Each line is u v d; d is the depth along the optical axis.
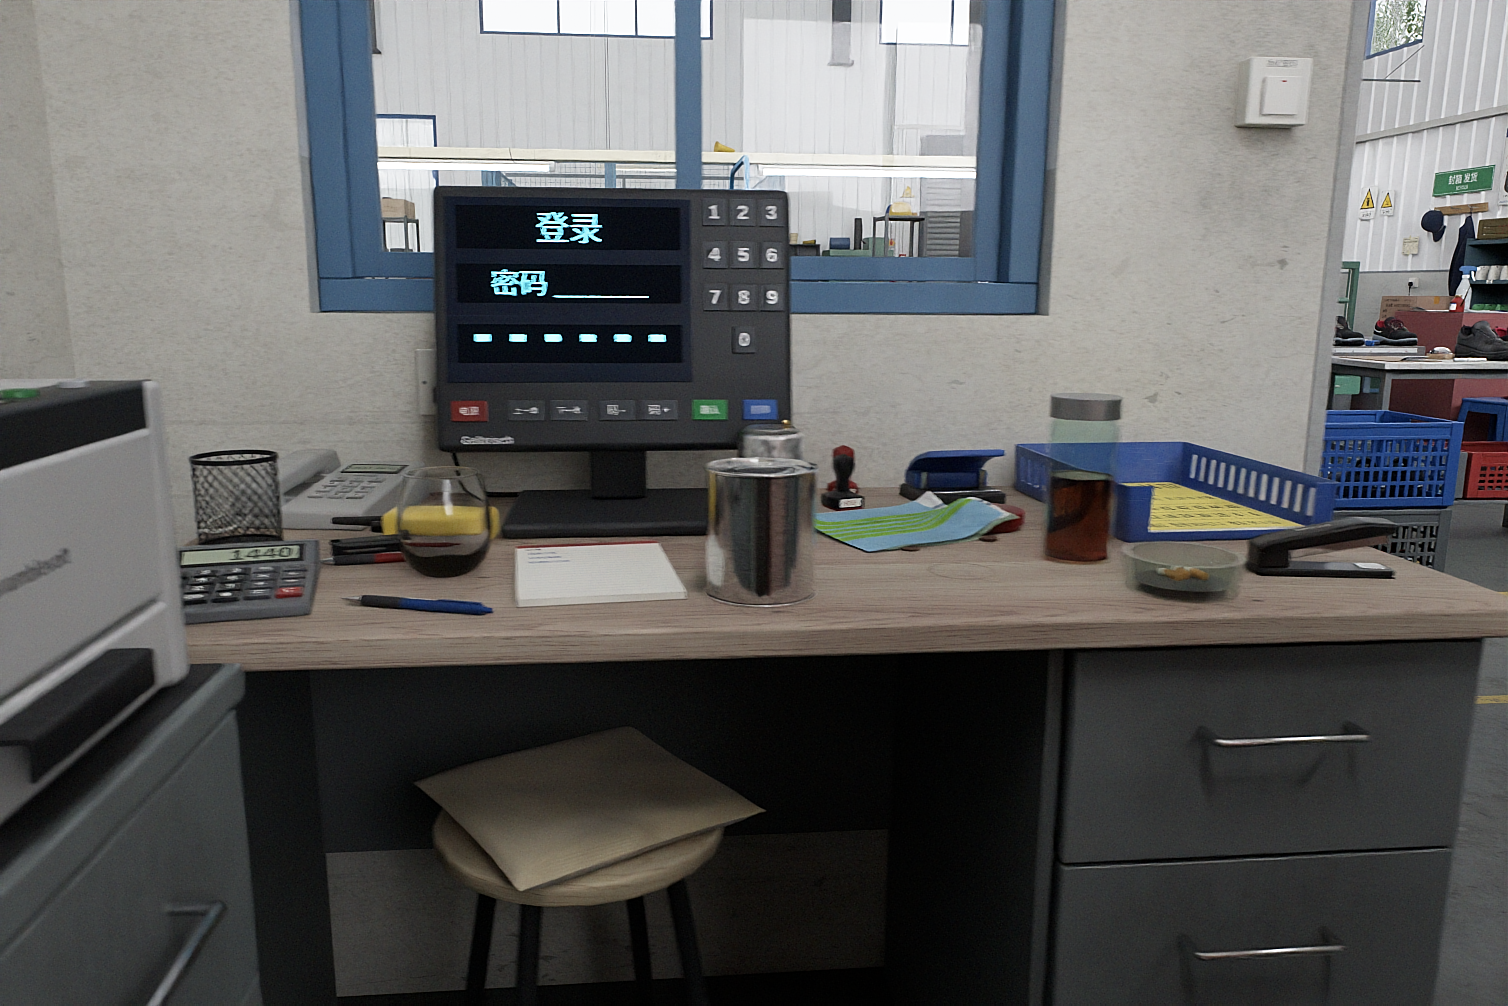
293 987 1.432
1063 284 1.554
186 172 1.413
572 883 1.023
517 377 1.301
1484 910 1.907
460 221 1.289
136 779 0.663
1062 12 1.498
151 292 1.438
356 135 1.472
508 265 1.296
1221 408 1.613
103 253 1.423
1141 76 1.508
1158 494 1.485
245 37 1.390
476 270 1.292
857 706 1.611
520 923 1.069
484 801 1.119
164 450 0.762
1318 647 1.007
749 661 1.581
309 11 1.427
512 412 1.300
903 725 1.565
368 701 1.537
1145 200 1.542
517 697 1.557
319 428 1.492
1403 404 6.786
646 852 1.080
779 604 0.985
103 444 0.677
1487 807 2.288
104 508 0.675
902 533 1.264
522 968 1.066
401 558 1.134
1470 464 4.568
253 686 1.299
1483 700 2.886
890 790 1.643
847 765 1.628
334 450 1.463
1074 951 1.045
